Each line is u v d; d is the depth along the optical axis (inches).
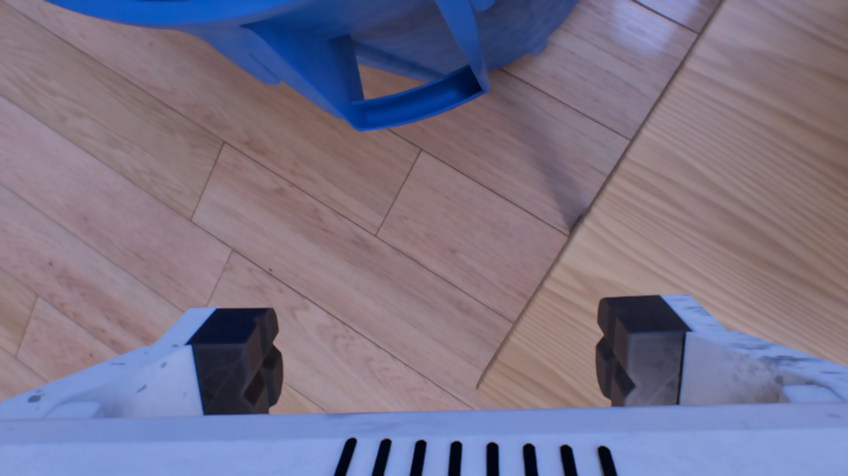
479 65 18.90
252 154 49.33
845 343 12.92
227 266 51.64
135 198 53.25
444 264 46.14
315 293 49.68
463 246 45.50
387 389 49.13
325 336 49.99
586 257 14.17
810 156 12.57
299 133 47.86
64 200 55.52
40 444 2.03
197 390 3.58
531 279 44.42
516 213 43.99
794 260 12.95
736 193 13.07
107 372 3.17
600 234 14.00
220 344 3.52
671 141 13.28
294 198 48.90
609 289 14.14
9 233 58.04
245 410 3.65
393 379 48.84
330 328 49.75
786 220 12.88
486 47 33.10
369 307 48.49
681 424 2.01
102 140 53.30
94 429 2.14
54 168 55.29
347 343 49.51
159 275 53.79
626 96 40.69
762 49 12.52
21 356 60.09
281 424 2.13
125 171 53.12
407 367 48.32
